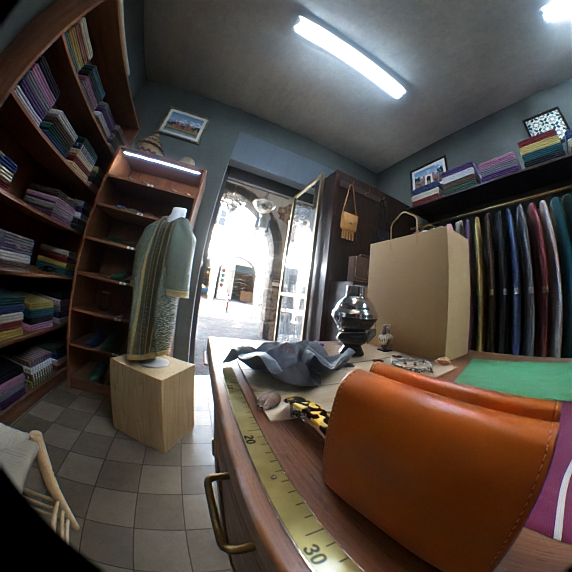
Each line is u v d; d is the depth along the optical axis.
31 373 0.398
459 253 0.469
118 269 1.330
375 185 3.291
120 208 1.134
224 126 2.062
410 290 0.497
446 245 0.440
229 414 0.147
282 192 2.600
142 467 0.483
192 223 1.597
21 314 0.413
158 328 0.869
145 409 0.700
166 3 0.838
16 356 0.352
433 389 0.083
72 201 0.830
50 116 0.441
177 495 0.426
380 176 3.270
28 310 0.480
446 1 0.885
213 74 1.672
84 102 0.627
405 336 0.474
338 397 0.099
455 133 2.193
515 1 0.673
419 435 0.060
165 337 0.919
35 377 0.422
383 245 0.611
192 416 0.972
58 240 0.949
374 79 1.671
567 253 0.853
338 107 2.139
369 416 0.080
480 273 1.285
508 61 1.174
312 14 1.149
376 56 1.487
